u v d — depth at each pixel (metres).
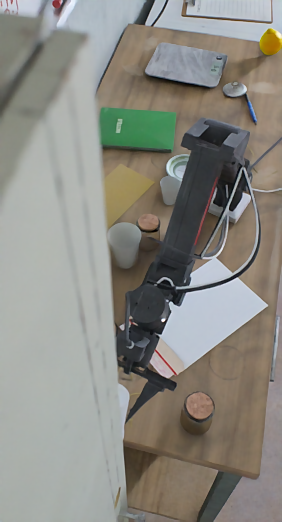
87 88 0.235
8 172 0.176
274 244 1.194
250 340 1.053
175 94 1.506
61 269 0.250
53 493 0.334
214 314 1.085
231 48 1.638
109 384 0.476
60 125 0.209
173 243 0.878
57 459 0.326
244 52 1.626
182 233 0.869
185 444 0.934
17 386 0.221
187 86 1.527
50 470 0.313
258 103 1.484
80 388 0.351
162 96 1.501
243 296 1.111
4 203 0.171
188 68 1.547
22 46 0.213
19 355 0.216
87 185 0.266
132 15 1.782
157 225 1.125
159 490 1.476
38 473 0.286
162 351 1.036
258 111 1.464
